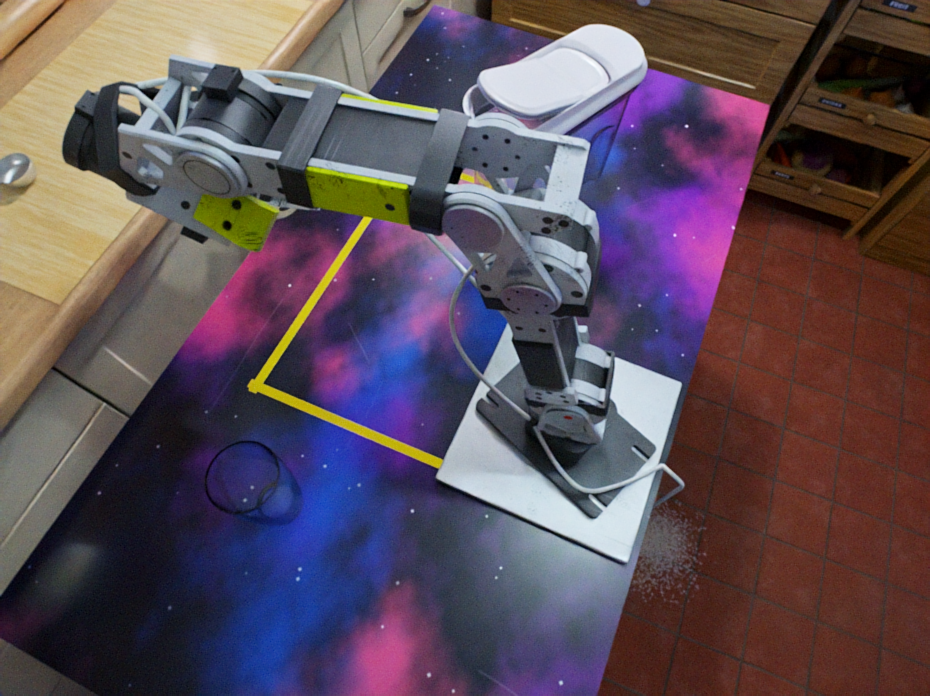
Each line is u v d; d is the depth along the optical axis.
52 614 0.674
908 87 1.609
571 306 0.437
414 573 0.701
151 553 0.705
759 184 1.824
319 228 0.923
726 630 1.373
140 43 0.897
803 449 1.571
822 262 1.841
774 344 1.710
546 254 0.400
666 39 1.462
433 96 1.056
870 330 1.736
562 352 0.533
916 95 1.613
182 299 0.919
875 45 1.627
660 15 1.418
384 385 0.807
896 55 1.627
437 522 0.727
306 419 0.784
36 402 0.717
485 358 0.828
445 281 0.883
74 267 0.716
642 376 0.804
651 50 1.502
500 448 0.756
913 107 1.636
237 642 0.665
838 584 1.421
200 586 0.690
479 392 0.790
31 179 0.761
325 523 0.725
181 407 0.788
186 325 0.951
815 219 1.916
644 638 1.363
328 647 0.664
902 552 1.456
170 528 0.719
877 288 1.802
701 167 0.992
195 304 0.954
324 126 0.383
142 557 0.703
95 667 0.651
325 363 0.820
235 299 0.863
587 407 0.601
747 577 1.425
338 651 0.663
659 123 1.036
